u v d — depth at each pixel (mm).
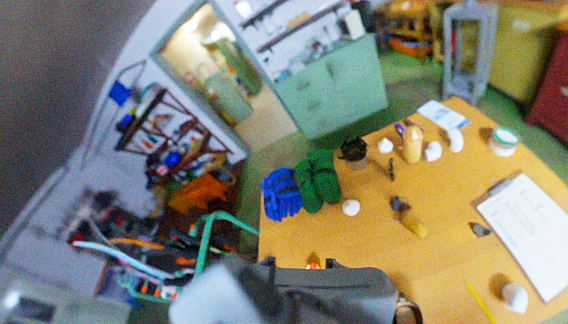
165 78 1728
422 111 622
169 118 2146
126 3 810
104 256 1966
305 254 544
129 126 1938
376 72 1466
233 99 3656
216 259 994
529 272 169
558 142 519
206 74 3156
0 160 487
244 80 4450
